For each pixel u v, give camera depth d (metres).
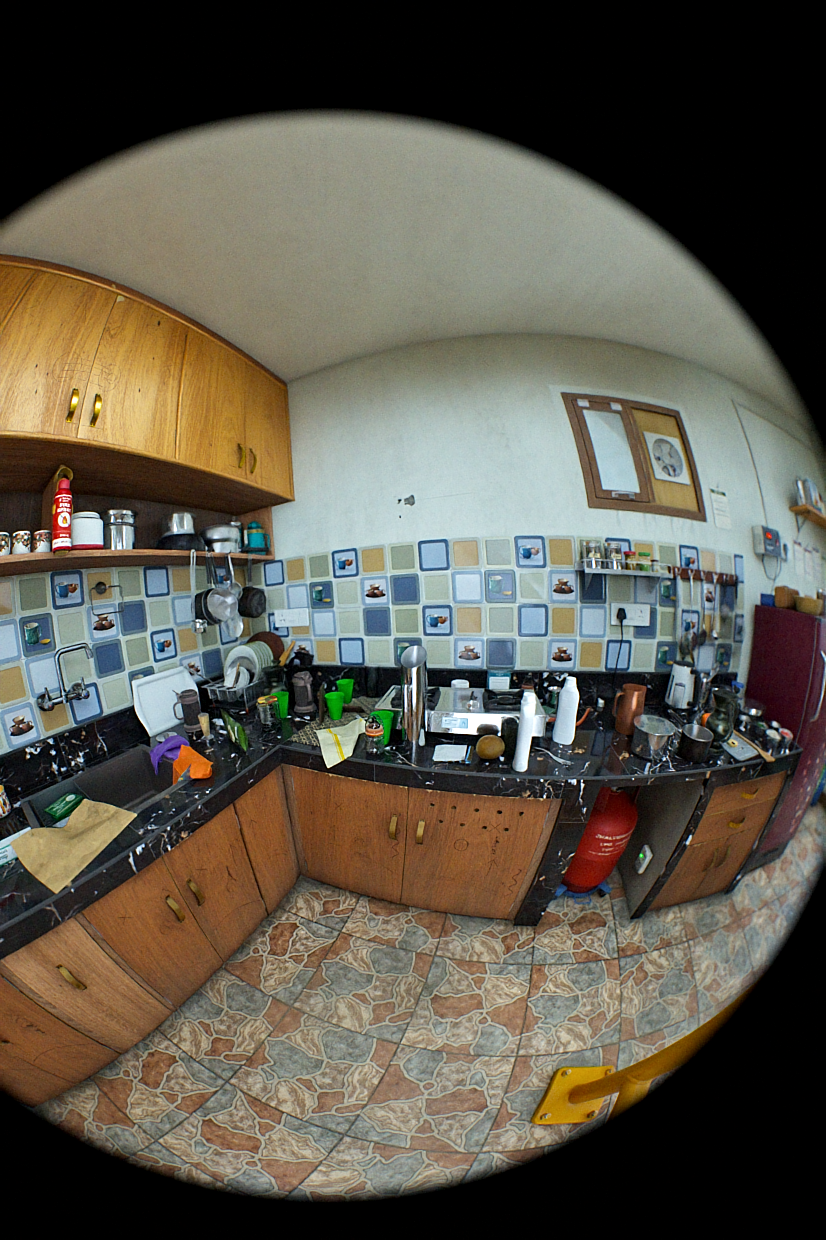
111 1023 0.310
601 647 1.075
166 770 1.050
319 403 1.440
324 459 1.511
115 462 0.789
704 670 0.767
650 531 0.839
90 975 0.353
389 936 0.924
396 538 1.441
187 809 0.749
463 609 1.362
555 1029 0.292
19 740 0.746
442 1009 0.549
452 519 1.300
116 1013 0.347
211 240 0.361
